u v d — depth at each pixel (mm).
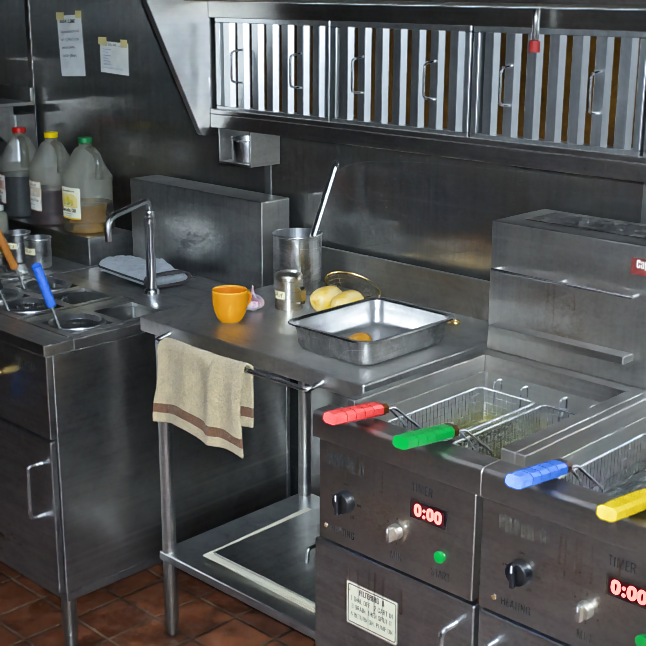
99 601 3380
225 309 2869
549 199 2785
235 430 2690
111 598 3397
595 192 2695
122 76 3830
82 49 3949
